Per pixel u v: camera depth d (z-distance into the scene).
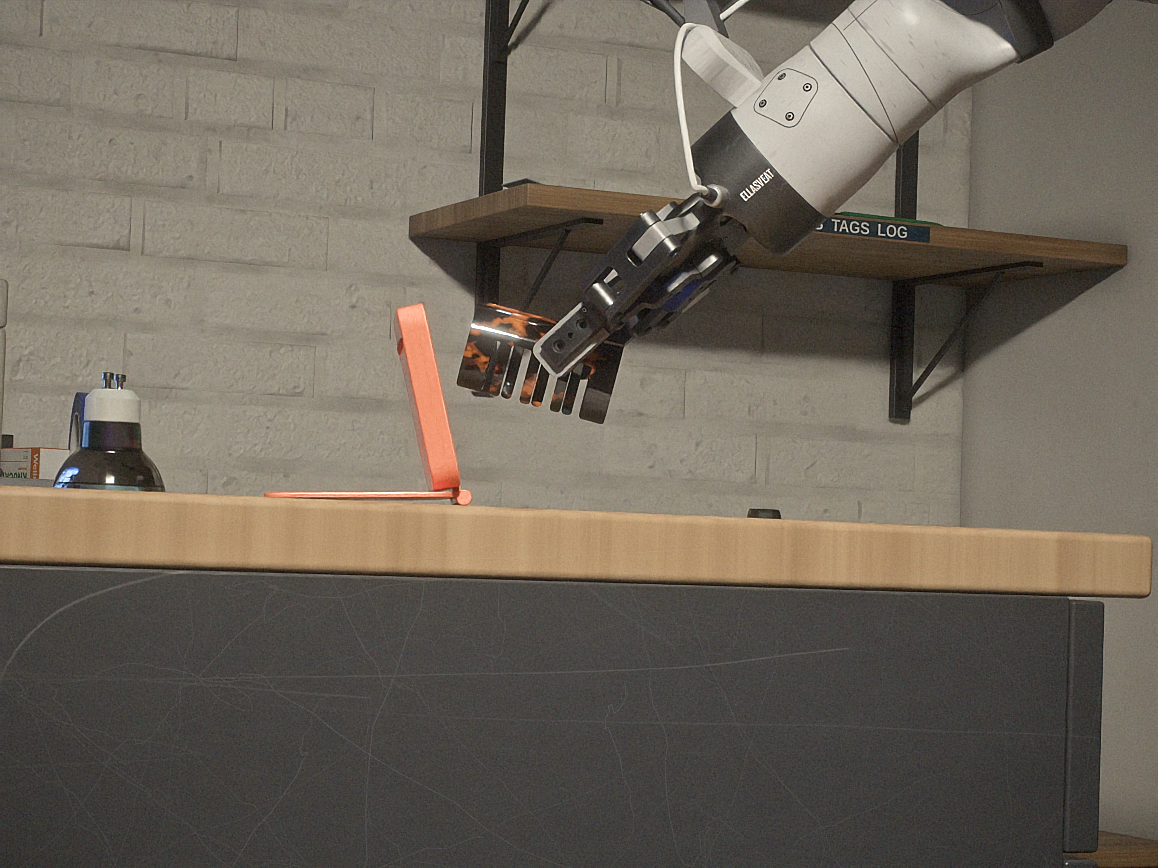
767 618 1.033
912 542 1.064
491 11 2.704
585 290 1.291
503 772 0.981
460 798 0.973
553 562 0.992
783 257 2.737
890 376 2.920
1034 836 1.087
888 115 1.269
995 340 2.913
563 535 0.994
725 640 1.024
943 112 2.973
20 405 2.497
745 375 2.849
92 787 0.911
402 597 0.965
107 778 0.914
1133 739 2.653
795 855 1.036
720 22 1.323
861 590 1.054
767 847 1.031
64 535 0.909
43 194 2.506
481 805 0.977
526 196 2.401
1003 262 2.712
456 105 2.701
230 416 2.589
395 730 0.962
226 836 0.933
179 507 0.928
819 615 1.044
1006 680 1.083
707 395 2.825
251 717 0.938
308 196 2.629
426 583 0.969
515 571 0.985
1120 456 2.696
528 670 0.987
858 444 2.908
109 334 2.537
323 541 0.951
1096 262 2.685
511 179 2.727
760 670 1.031
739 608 1.028
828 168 1.275
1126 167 2.711
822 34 1.286
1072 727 1.099
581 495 2.757
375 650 0.959
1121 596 1.112
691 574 1.018
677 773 1.014
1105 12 2.758
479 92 2.718
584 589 0.998
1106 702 2.697
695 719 1.018
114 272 2.540
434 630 0.970
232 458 2.590
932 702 1.066
